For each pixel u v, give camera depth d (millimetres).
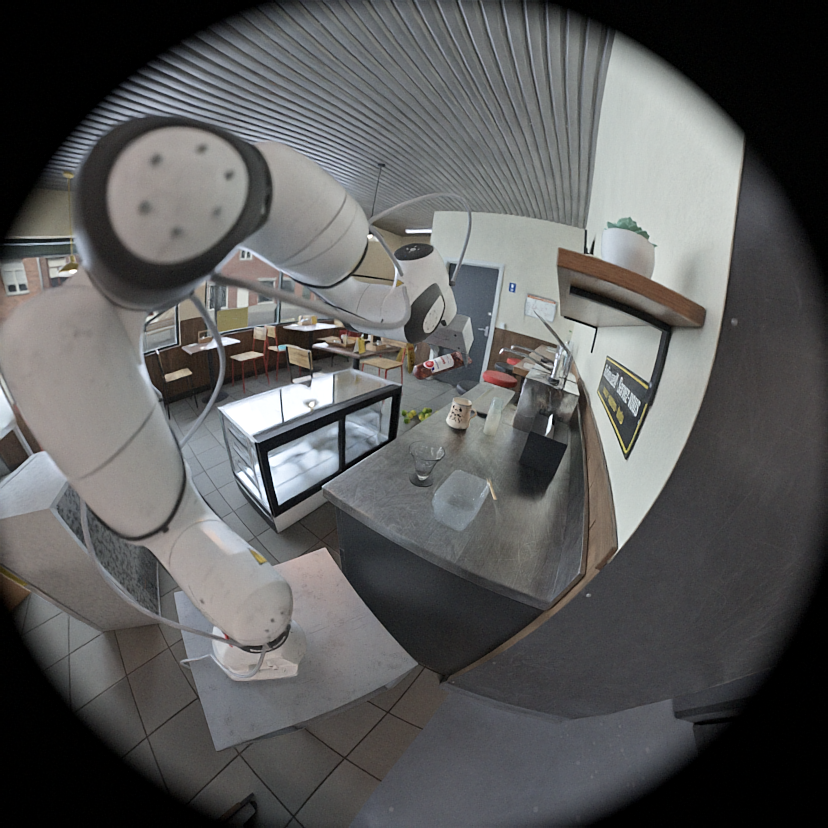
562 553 440
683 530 172
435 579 494
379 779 277
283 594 196
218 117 550
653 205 212
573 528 451
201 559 170
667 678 173
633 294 189
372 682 324
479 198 2503
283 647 300
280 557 1259
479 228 3135
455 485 641
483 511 565
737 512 115
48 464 299
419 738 462
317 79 482
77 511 331
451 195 280
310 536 1448
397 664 371
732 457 119
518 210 2541
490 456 780
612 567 244
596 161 807
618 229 179
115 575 424
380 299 401
